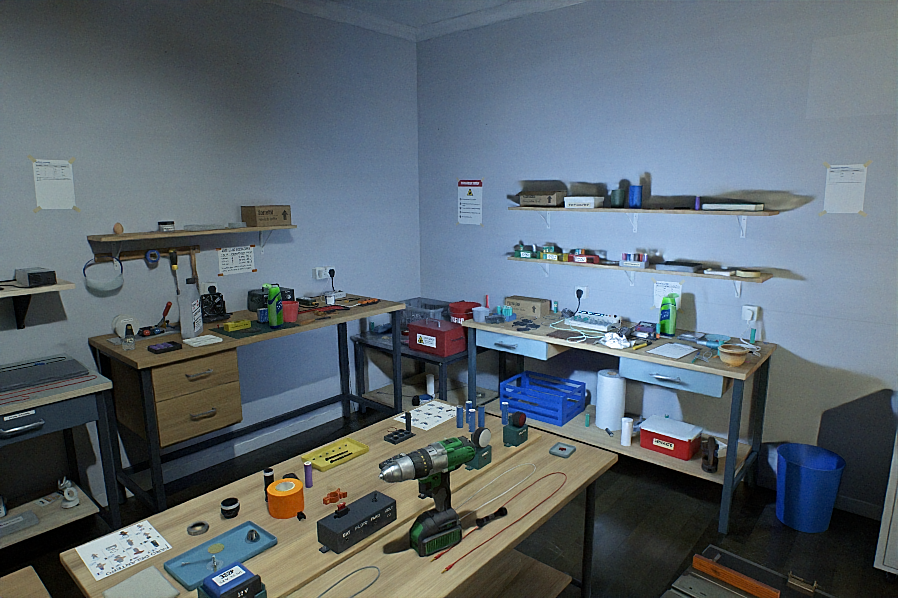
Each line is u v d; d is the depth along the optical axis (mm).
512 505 1352
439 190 4001
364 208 3765
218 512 1329
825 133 2468
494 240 3751
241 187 3087
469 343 3281
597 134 3169
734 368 2354
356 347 3800
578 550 2379
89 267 2568
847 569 2220
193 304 2557
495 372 3916
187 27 2764
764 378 2734
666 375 2519
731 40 2655
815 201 2533
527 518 1297
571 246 3384
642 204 3061
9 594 1048
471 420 1754
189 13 2762
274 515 1304
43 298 2444
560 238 3424
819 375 2626
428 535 1162
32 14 2286
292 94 3253
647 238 3072
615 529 2523
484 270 3844
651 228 3049
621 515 2631
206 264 2989
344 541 1160
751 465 2834
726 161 2753
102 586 1074
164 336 2607
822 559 2285
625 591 2128
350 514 1210
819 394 2637
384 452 1633
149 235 2563
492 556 1163
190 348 2403
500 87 3540
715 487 2864
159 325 2664
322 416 3699
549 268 3507
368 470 1528
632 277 3154
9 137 2282
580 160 3261
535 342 2956
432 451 1149
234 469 3102
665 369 2517
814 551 2338
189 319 2539
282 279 3354
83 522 2596
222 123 2961
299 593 1058
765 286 2723
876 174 2370
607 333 2781
